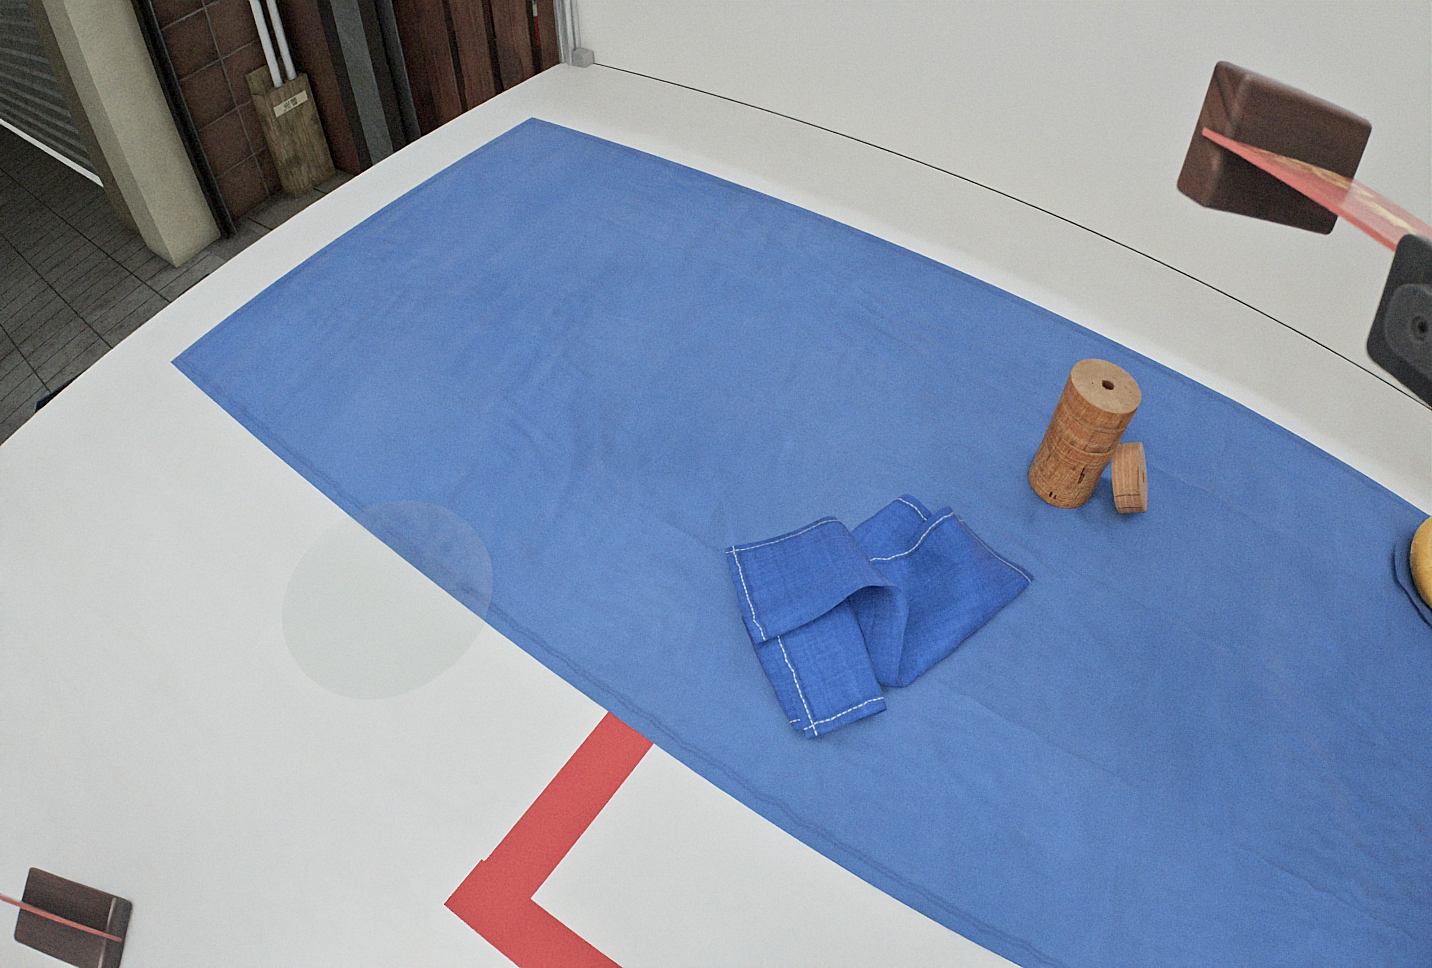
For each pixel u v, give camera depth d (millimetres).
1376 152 451
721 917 332
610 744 382
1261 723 379
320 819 351
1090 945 316
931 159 712
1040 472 466
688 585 438
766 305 582
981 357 552
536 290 593
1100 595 433
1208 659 405
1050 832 351
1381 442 512
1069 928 321
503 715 390
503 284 598
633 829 357
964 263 621
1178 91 528
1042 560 448
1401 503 474
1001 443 502
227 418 516
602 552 450
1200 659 406
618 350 551
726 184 686
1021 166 661
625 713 392
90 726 369
